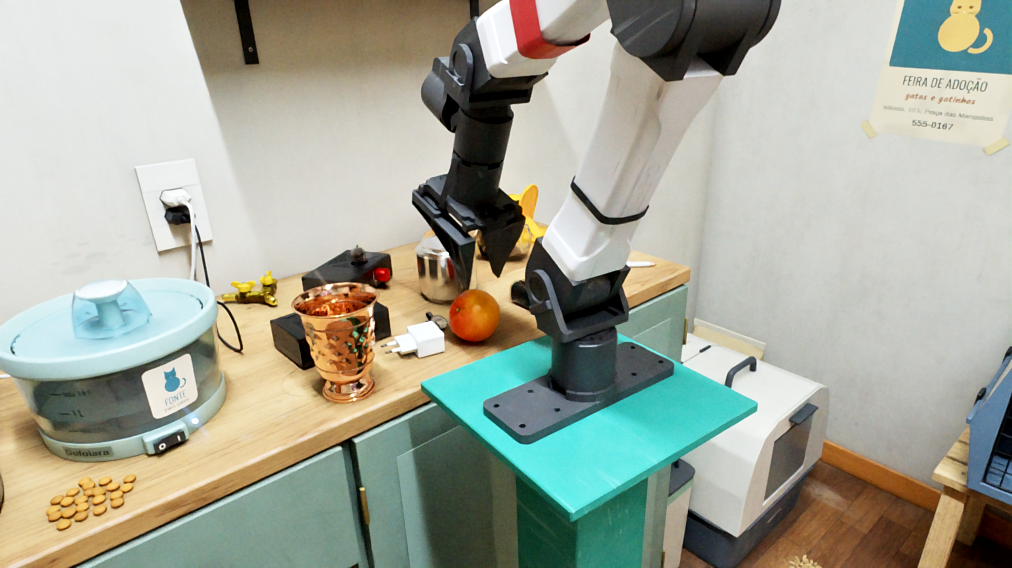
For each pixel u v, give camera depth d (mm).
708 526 1403
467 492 808
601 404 585
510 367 664
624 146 450
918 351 1515
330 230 1059
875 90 1422
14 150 752
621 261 549
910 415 1573
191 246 918
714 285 1899
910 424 1580
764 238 1731
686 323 1055
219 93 884
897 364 1561
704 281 1922
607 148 466
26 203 775
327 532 675
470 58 574
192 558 577
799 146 1587
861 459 1693
